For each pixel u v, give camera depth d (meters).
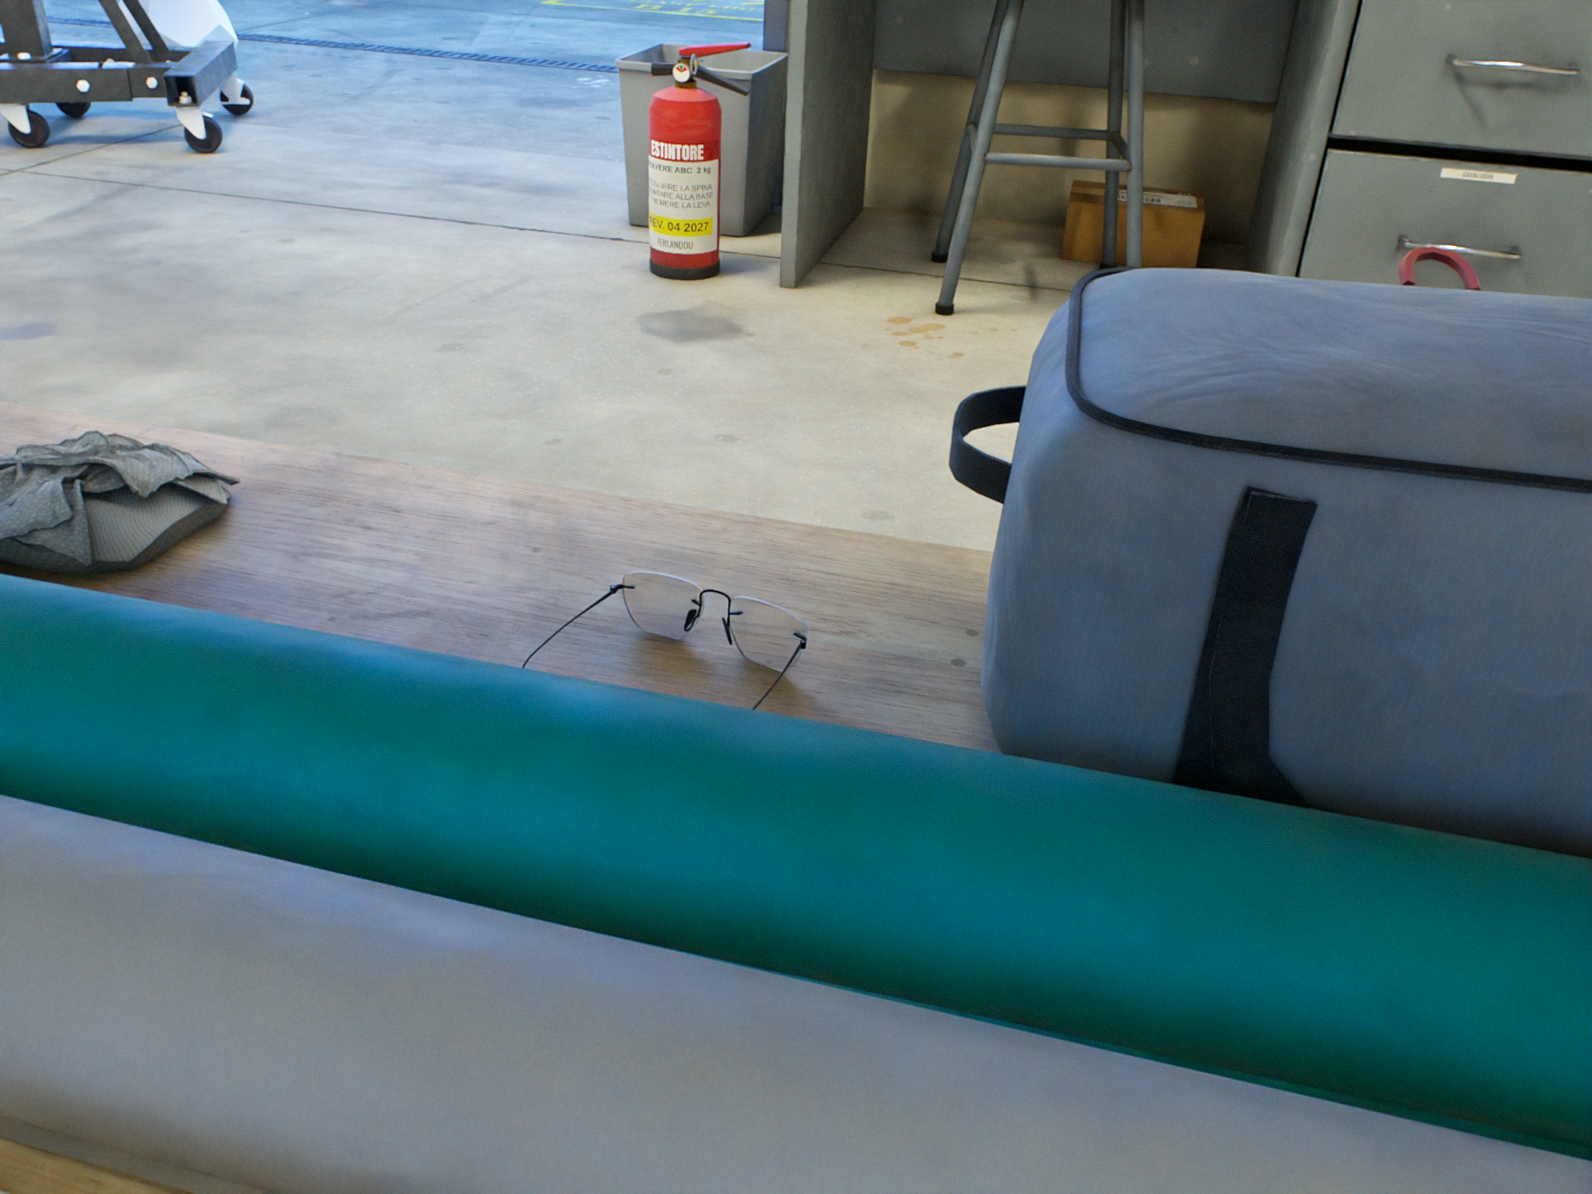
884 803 0.536
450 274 2.028
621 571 0.910
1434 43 1.674
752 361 1.758
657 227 2.031
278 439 1.475
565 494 1.009
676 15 4.872
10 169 2.463
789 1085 0.411
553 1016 0.429
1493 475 0.553
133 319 1.789
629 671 0.803
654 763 0.553
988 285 2.105
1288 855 0.514
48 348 1.682
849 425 1.584
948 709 0.784
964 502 1.415
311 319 1.823
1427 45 1.676
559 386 1.650
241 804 0.581
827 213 2.187
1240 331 0.651
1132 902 0.509
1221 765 0.633
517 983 0.439
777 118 2.343
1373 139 1.775
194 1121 0.439
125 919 0.458
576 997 0.435
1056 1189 0.389
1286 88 2.117
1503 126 1.698
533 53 3.946
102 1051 0.443
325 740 0.573
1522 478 0.552
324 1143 0.427
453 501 0.990
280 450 1.054
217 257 2.049
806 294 2.022
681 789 0.546
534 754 0.560
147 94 2.625
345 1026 0.432
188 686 0.590
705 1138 0.405
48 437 1.056
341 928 0.456
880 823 0.532
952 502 1.414
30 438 1.052
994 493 0.688
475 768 0.560
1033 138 2.386
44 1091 0.452
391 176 2.548
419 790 0.562
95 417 1.093
